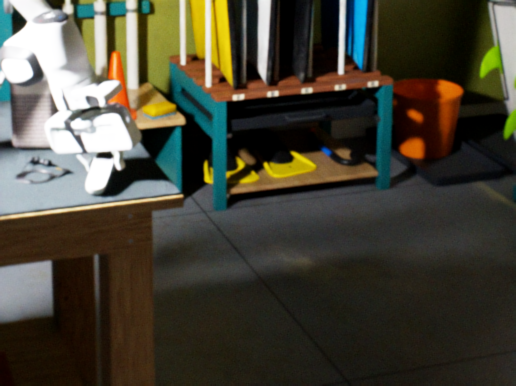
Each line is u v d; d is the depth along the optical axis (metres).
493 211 4.304
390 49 5.067
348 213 4.286
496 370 3.231
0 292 3.682
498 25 4.832
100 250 2.297
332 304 3.604
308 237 4.082
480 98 5.264
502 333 3.430
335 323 3.488
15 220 2.187
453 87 4.932
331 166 4.552
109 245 2.301
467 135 5.100
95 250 2.294
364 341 3.385
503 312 3.554
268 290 3.695
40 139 2.502
